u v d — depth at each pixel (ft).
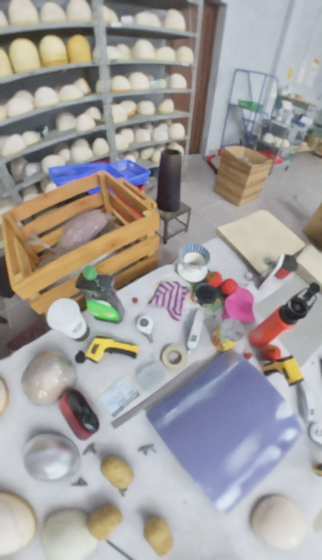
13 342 3.478
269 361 1.860
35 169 4.695
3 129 4.131
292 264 2.257
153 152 6.720
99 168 4.614
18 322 4.475
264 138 8.171
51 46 2.459
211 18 4.460
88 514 1.101
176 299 2.286
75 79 4.229
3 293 4.203
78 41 2.679
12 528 0.821
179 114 5.618
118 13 3.180
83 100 3.789
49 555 0.748
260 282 2.504
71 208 3.759
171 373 1.883
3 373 1.766
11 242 2.733
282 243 2.826
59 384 1.584
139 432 1.563
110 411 1.651
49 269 2.252
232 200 7.276
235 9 4.077
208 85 6.989
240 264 2.665
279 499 1.094
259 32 5.136
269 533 0.891
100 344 1.895
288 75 7.801
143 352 1.998
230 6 3.943
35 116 4.443
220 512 1.129
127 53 3.551
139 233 2.824
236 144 10.323
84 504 1.151
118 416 1.639
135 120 5.021
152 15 3.012
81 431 1.344
